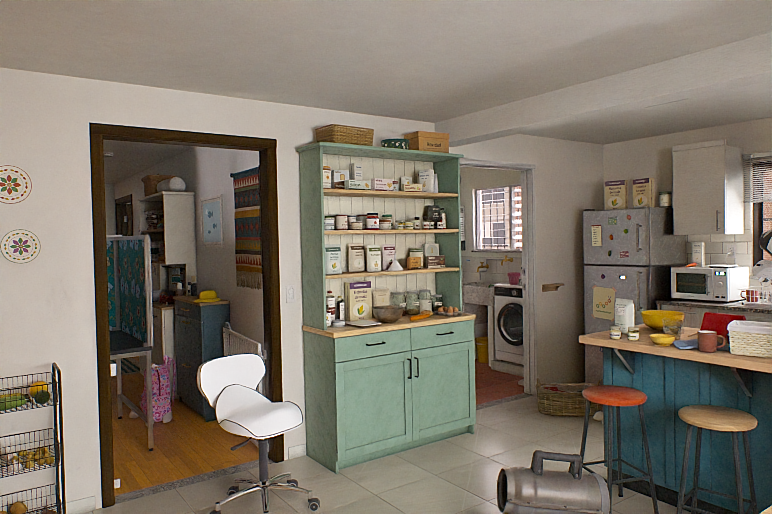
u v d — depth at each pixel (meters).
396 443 3.892
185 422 4.759
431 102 3.927
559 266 5.553
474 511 3.114
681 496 2.657
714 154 4.725
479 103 3.986
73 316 3.162
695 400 2.985
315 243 3.775
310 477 3.609
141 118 3.357
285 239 3.890
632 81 3.236
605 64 3.130
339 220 3.876
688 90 3.008
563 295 5.591
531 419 4.651
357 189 3.914
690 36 2.710
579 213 5.725
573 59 3.028
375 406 3.801
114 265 4.882
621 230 5.032
